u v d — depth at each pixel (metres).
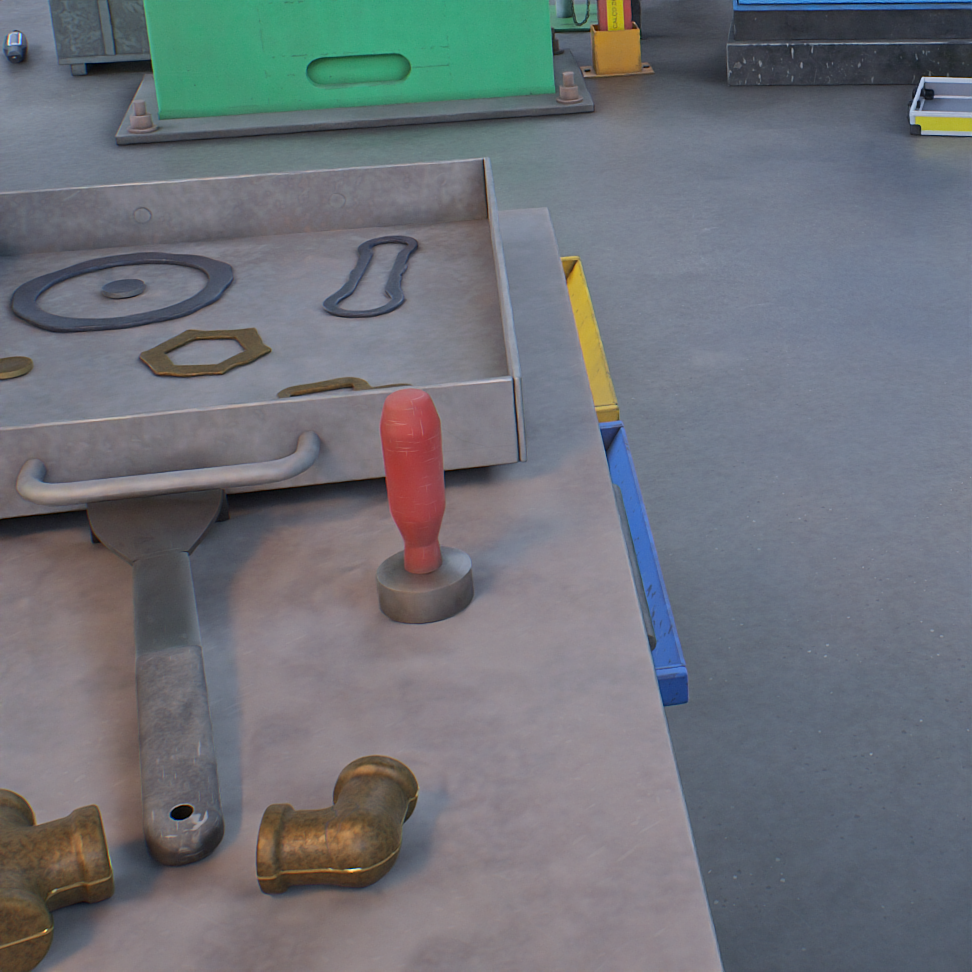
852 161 4.344
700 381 3.133
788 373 3.165
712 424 2.971
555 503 0.870
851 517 2.672
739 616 2.413
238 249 1.156
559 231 3.869
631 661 0.741
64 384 0.959
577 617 0.773
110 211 1.151
